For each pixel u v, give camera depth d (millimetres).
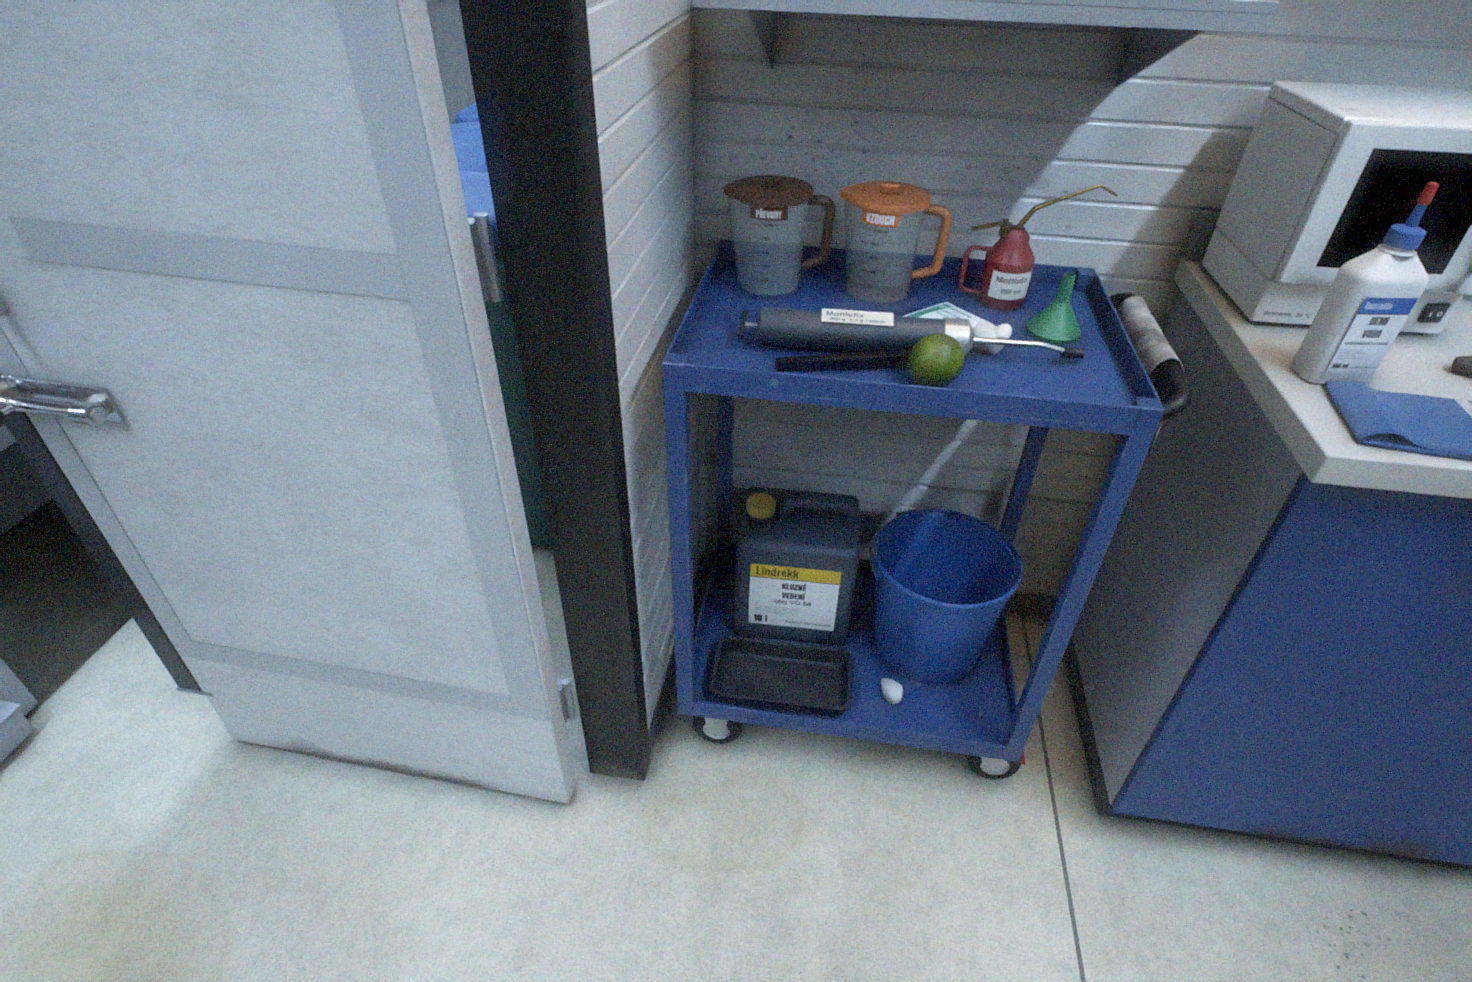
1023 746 1428
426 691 1361
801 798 1542
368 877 1406
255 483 1122
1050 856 1460
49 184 884
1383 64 1165
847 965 1308
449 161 809
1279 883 1429
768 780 1571
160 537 1240
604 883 1406
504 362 1702
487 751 1447
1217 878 1434
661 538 1487
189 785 1539
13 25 780
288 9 722
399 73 736
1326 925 1373
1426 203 898
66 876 1398
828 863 1442
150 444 1113
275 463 1089
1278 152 1115
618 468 1106
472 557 1131
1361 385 996
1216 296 1233
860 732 1476
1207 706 1215
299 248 871
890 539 1594
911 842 1476
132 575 1315
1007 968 1309
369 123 770
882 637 1586
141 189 865
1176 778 1332
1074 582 1176
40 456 1172
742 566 1539
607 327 981
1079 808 1537
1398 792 1268
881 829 1495
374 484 1077
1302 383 1024
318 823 1483
